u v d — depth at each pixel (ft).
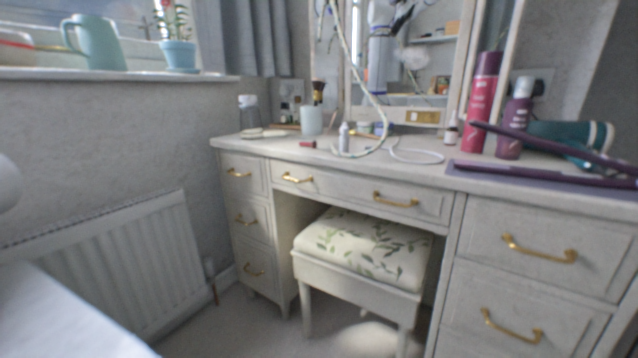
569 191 1.242
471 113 1.877
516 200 1.331
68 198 2.177
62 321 1.251
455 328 1.828
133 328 2.538
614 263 1.210
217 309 3.506
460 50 2.267
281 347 2.976
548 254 1.350
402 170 1.636
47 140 2.009
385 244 2.410
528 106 1.637
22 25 2.130
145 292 2.584
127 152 2.485
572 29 1.984
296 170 2.212
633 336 3.038
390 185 1.757
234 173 2.573
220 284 3.750
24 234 1.914
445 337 1.902
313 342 3.029
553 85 2.145
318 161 2.002
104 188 2.380
